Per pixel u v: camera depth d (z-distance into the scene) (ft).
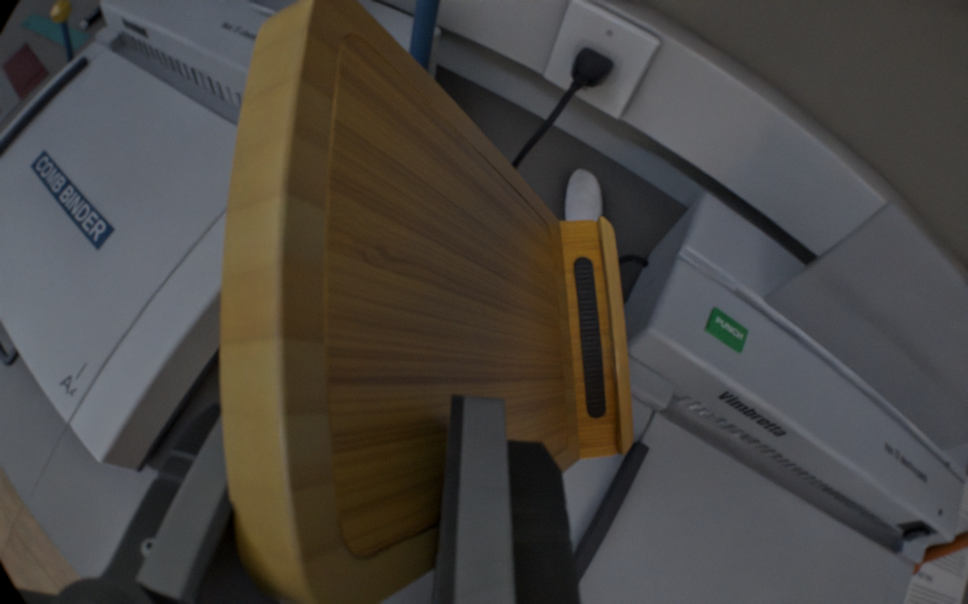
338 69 0.173
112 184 0.996
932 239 1.016
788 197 1.210
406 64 0.228
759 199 1.279
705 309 0.984
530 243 0.401
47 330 0.815
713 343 0.955
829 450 0.913
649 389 1.026
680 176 1.533
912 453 0.949
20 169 0.943
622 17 1.071
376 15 1.177
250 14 1.119
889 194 1.029
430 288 0.228
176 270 0.954
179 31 1.059
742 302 1.013
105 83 1.119
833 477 0.980
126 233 0.957
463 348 0.254
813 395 0.955
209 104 1.176
